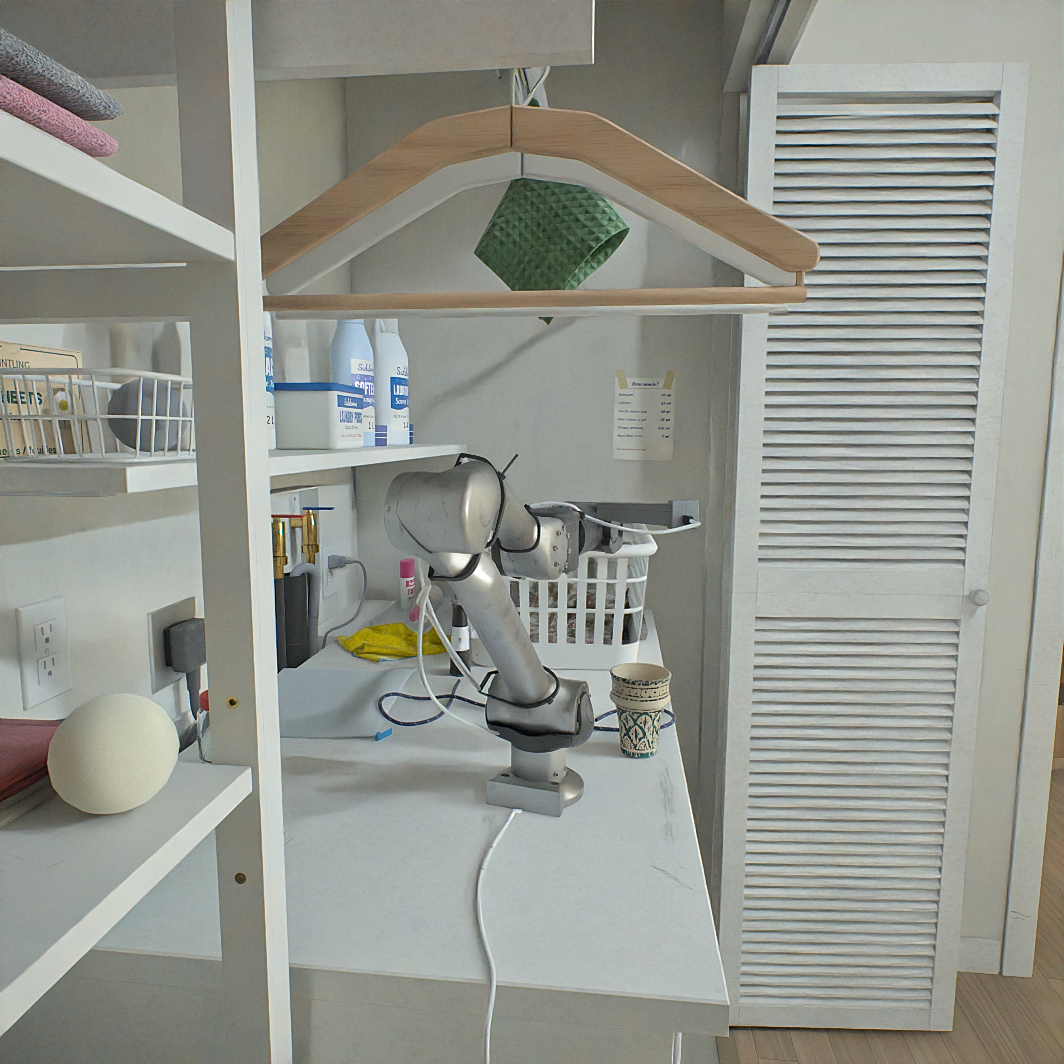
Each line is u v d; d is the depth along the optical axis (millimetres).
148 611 1053
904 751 1622
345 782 912
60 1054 636
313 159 1587
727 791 1628
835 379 1535
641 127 1701
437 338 1812
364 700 1148
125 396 695
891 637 1582
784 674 1596
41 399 713
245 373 493
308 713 1132
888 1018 1683
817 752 1624
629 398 1776
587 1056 580
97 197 353
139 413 614
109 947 619
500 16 495
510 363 1799
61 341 880
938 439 1528
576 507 897
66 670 889
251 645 511
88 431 728
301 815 833
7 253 459
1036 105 1649
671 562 1813
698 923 651
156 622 1065
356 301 578
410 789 895
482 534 607
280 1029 564
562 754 872
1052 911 2137
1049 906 2159
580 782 888
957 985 1848
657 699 958
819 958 1677
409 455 1328
